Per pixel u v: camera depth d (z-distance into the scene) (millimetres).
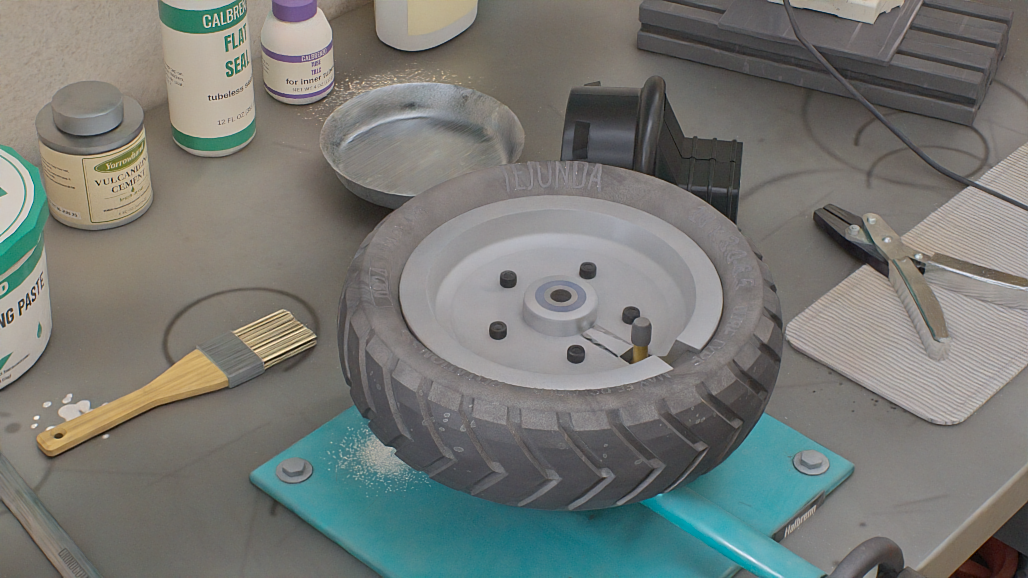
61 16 1399
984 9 1558
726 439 1043
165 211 1393
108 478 1176
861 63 1503
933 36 1524
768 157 1460
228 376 1236
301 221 1386
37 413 1221
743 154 1463
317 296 1319
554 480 1016
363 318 1061
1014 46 1593
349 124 1444
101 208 1362
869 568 1023
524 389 1011
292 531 1143
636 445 1012
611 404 1003
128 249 1356
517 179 1164
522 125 1489
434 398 1016
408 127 1458
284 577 1114
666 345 1083
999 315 1310
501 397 1005
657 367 1041
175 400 1229
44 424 1213
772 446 1197
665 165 1299
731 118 1501
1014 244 1373
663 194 1151
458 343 1054
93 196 1355
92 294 1316
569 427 1002
